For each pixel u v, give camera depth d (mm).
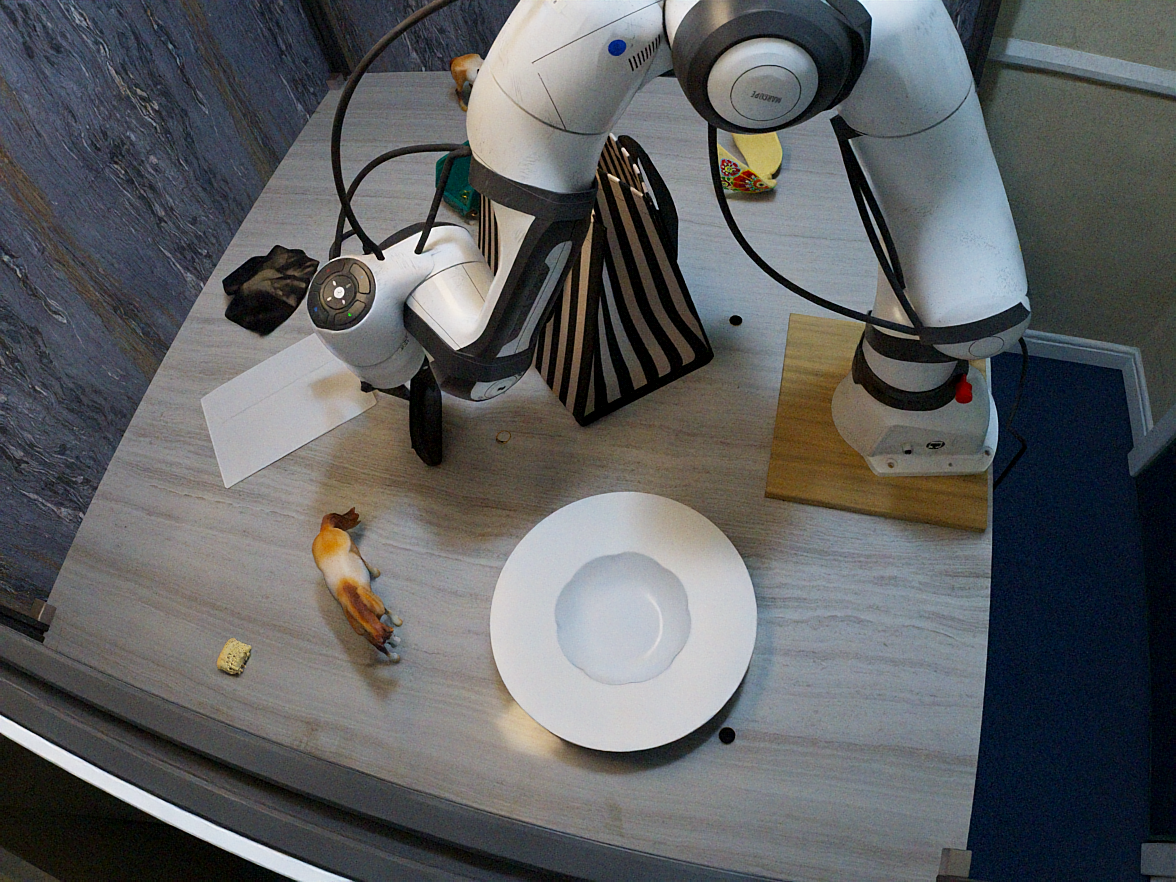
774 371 1026
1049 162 1408
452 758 839
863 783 764
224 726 219
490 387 706
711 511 942
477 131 544
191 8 1072
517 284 604
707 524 871
